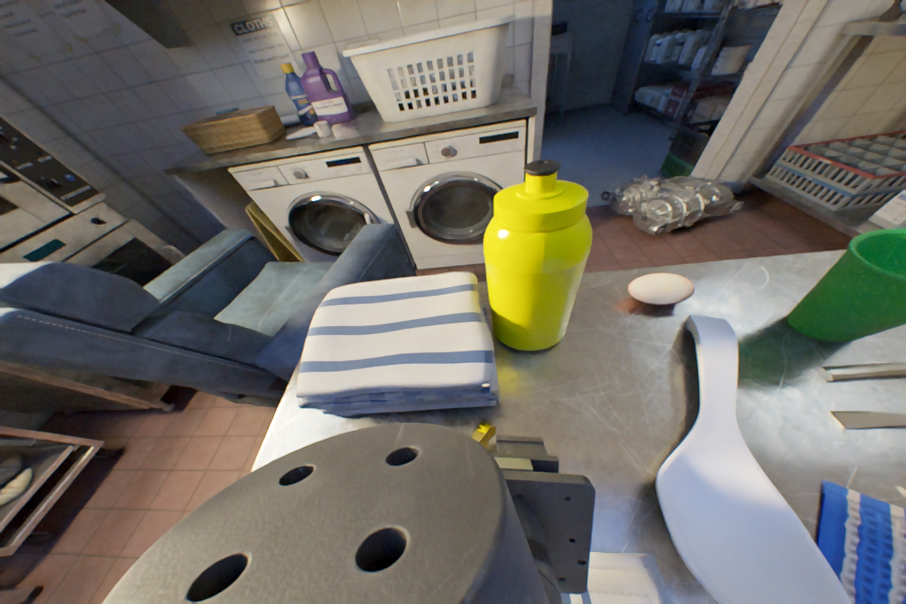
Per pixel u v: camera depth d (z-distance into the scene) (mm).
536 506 132
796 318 280
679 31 2723
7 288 390
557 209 172
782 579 158
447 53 1010
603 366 290
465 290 293
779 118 1549
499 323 290
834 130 1594
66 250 1040
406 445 67
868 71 1378
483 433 226
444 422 275
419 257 1750
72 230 1062
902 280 199
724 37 2546
